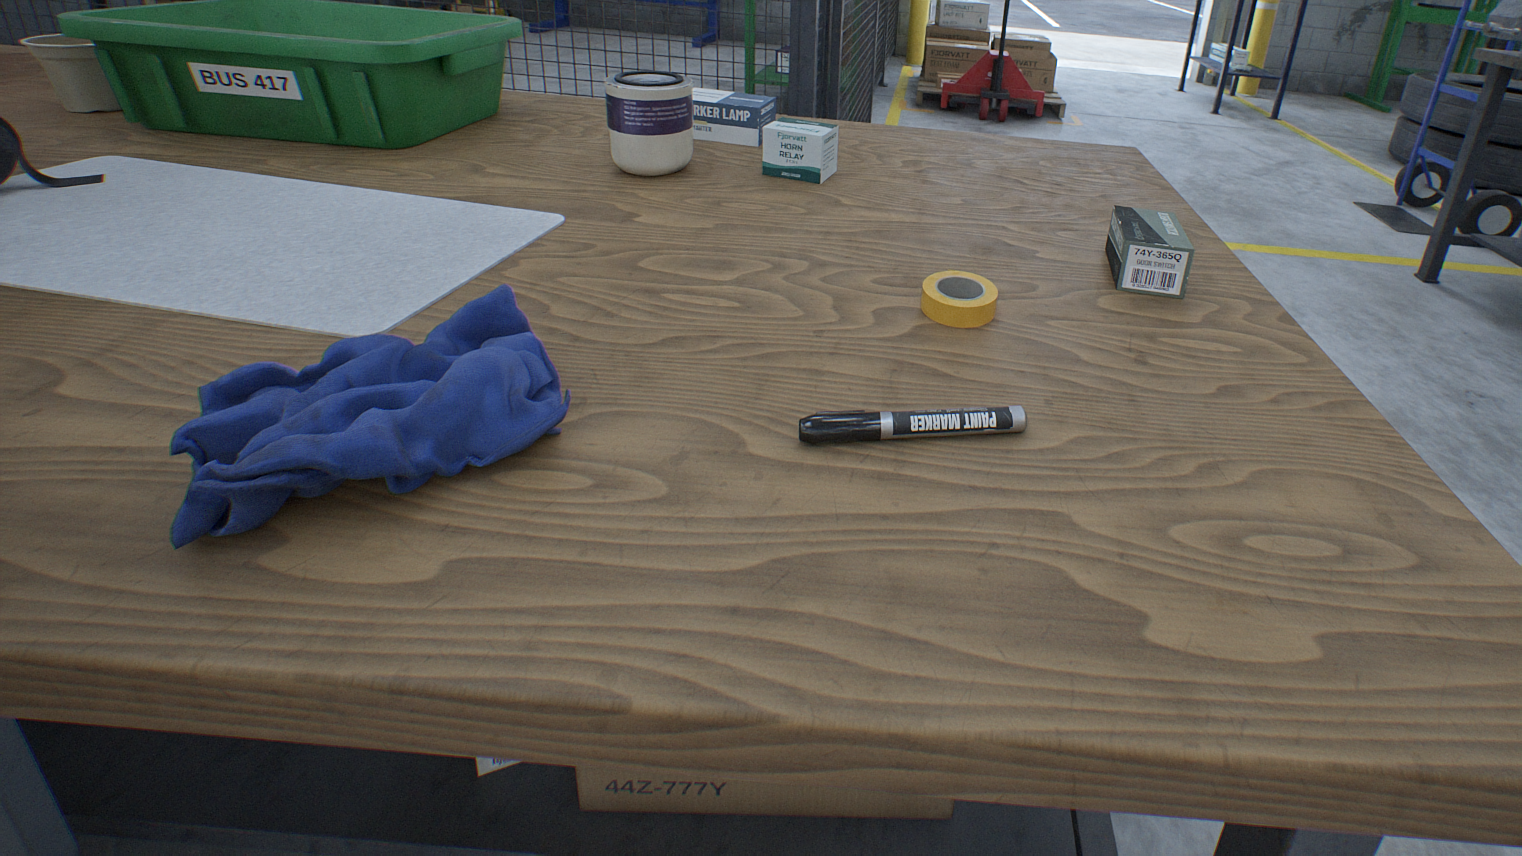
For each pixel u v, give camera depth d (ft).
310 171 2.414
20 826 2.065
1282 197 11.791
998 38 17.644
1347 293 8.465
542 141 2.927
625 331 1.666
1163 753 0.891
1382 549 1.233
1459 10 19.757
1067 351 1.751
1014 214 2.605
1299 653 1.032
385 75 2.548
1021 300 1.981
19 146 2.044
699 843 2.386
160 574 0.995
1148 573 1.142
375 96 2.575
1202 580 1.139
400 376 1.298
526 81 14.816
